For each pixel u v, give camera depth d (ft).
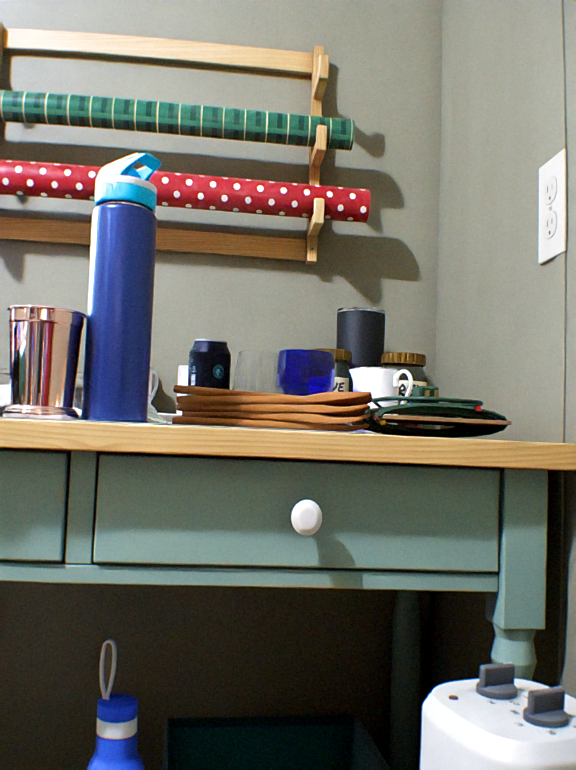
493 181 3.586
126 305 2.547
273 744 3.587
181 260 4.283
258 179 4.368
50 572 2.431
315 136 4.104
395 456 2.459
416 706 4.049
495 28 3.619
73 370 2.531
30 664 4.045
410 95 4.514
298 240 4.327
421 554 2.569
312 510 2.442
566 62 2.819
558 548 2.728
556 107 2.883
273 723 3.593
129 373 2.543
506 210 3.403
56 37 4.230
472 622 3.623
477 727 1.665
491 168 3.620
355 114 4.464
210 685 4.155
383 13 4.527
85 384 2.561
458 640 3.816
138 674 4.112
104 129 4.277
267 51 4.375
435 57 4.549
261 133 4.076
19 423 2.322
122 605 4.125
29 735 4.019
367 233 4.427
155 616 4.143
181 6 4.377
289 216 4.136
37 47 4.213
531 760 1.557
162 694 4.121
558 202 2.826
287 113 4.119
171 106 4.009
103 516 2.449
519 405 3.165
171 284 4.268
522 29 3.269
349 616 4.272
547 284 2.938
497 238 3.502
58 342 2.468
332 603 4.265
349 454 2.441
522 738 1.602
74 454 2.463
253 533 2.504
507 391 3.303
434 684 4.187
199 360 3.116
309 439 2.428
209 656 4.164
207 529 2.487
